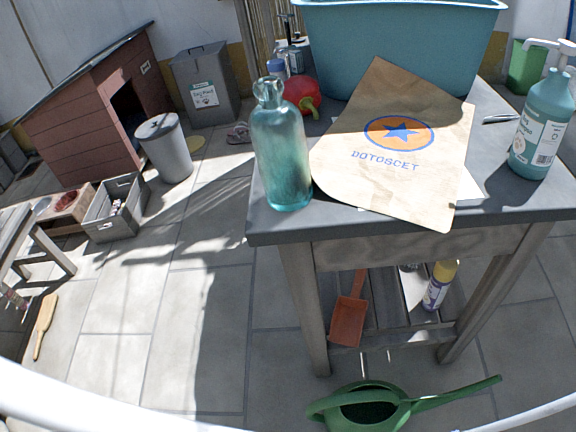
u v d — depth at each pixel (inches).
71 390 2.86
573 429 29.15
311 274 20.71
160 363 42.74
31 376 2.54
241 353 42.55
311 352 31.87
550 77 11.76
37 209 61.16
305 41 35.23
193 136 79.62
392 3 15.66
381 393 25.75
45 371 43.10
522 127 14.35
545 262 44.66
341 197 16.24
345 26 17.60
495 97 22.25
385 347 32.64
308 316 25.41
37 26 62.43
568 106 11.77
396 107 21.82
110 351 44.59
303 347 42.15
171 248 56.37
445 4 15.35
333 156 18.68
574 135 65.79
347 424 28.53
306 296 22.91
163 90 82.72
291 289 22.11
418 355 39.32
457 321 31.43
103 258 57.40
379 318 33.18
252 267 51.56
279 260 51.60
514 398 33.56
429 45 18.47
